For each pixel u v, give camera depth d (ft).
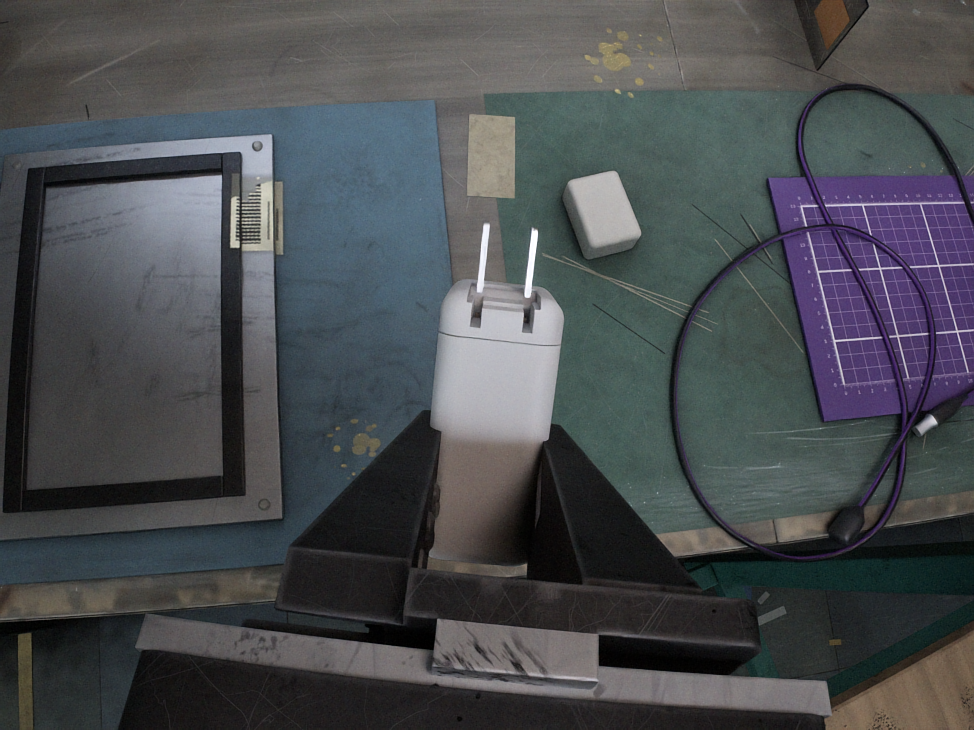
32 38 1.554
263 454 1.332
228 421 1.326
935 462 1.493
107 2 1.598
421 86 1.612
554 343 0.576
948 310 1.580
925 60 1.798
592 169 1.596
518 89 1.635
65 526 1.259
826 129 1.696
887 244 1.609
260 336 1.391
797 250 1.578
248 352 1.381
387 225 1.501
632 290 1.526
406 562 0.348
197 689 0.303
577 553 0.379
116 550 1.277
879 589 2.207
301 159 1.523
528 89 1.638
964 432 1.519
